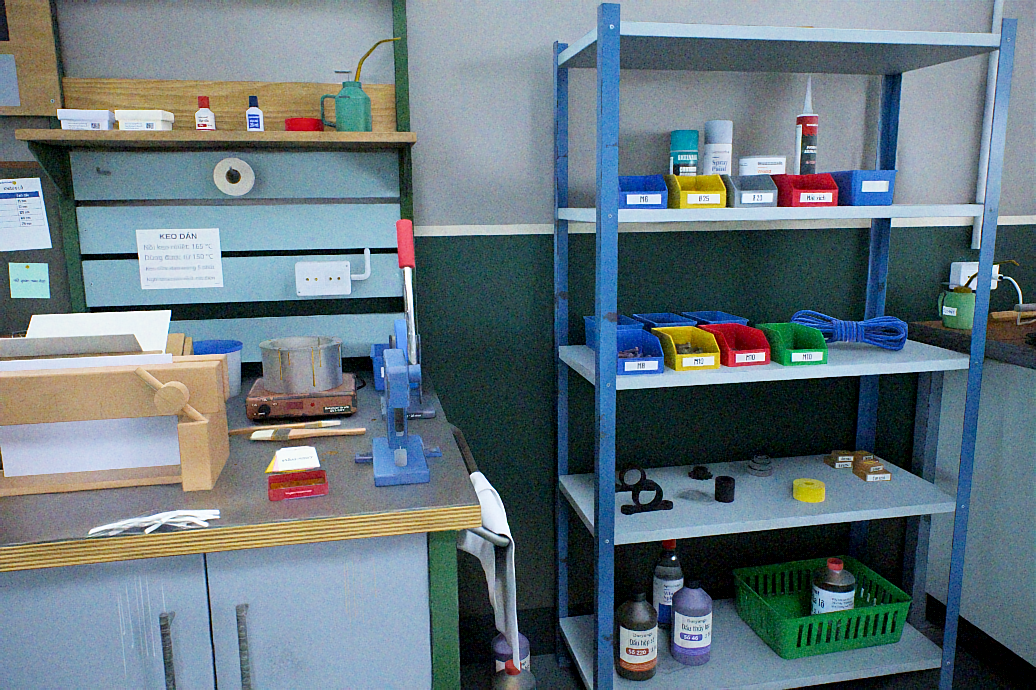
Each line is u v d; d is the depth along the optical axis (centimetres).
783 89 201.3
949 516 215.4
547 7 186.0
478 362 197.9
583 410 205.9
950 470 214.2
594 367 172.6
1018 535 192.8
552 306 199.2
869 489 192.7
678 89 195.8
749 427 216.6
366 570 109.9
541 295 198.1
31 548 96.1
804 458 215.9
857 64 186.5
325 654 110.9
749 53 170.5
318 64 178.1
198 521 100.7
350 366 191.6
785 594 216.4
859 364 173.1
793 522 176.8
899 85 201.6
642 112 195.0
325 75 178.9
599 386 161.4
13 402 109.3
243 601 107.2
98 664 104.7
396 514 104.7
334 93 176.2
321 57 178.0
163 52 171.5
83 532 98.5
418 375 115.7
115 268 173.1
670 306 205.6
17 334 172.3
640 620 181.0
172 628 105.9
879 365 174.1
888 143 206.8
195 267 176.3
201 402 114.3
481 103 186.9
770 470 202.3
